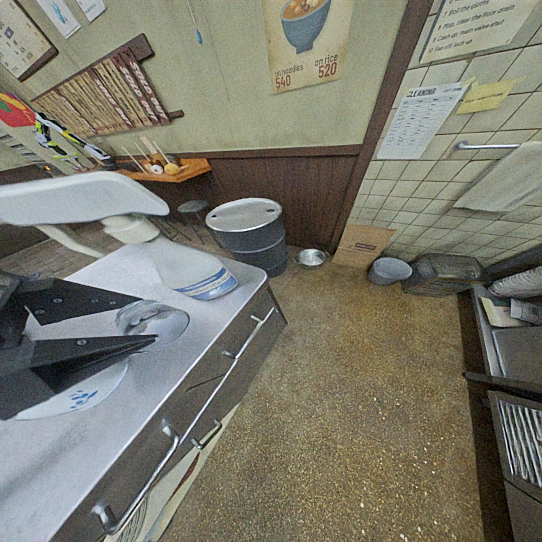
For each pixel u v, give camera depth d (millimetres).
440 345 880
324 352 921
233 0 510
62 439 157
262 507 586
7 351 99
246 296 254
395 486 585
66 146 1690
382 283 1157
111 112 1088
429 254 965
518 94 450
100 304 191
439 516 535
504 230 750
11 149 1902
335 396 780
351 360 878
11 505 132
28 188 85
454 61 447
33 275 1801
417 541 510
